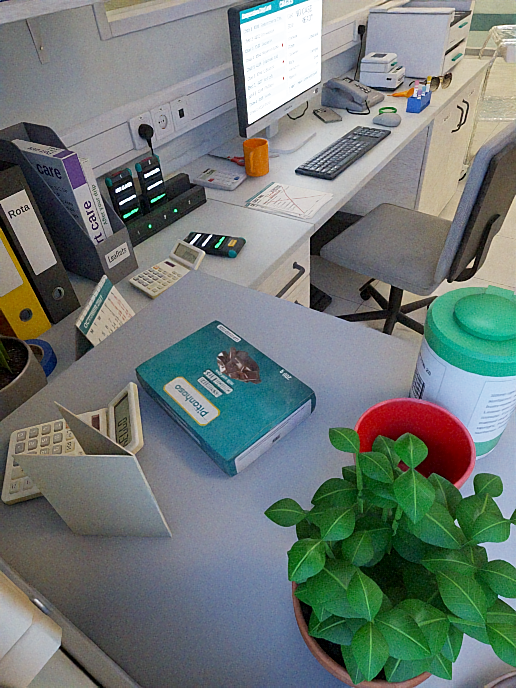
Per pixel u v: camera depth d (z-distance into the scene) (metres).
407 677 0.243
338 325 0.678
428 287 1.455
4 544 0.469
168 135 1.400
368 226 1.734
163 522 0.438
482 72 2.280
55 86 1.105
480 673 0.362
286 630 0.394
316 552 0.236
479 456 0.492
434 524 0.249
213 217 1.272
